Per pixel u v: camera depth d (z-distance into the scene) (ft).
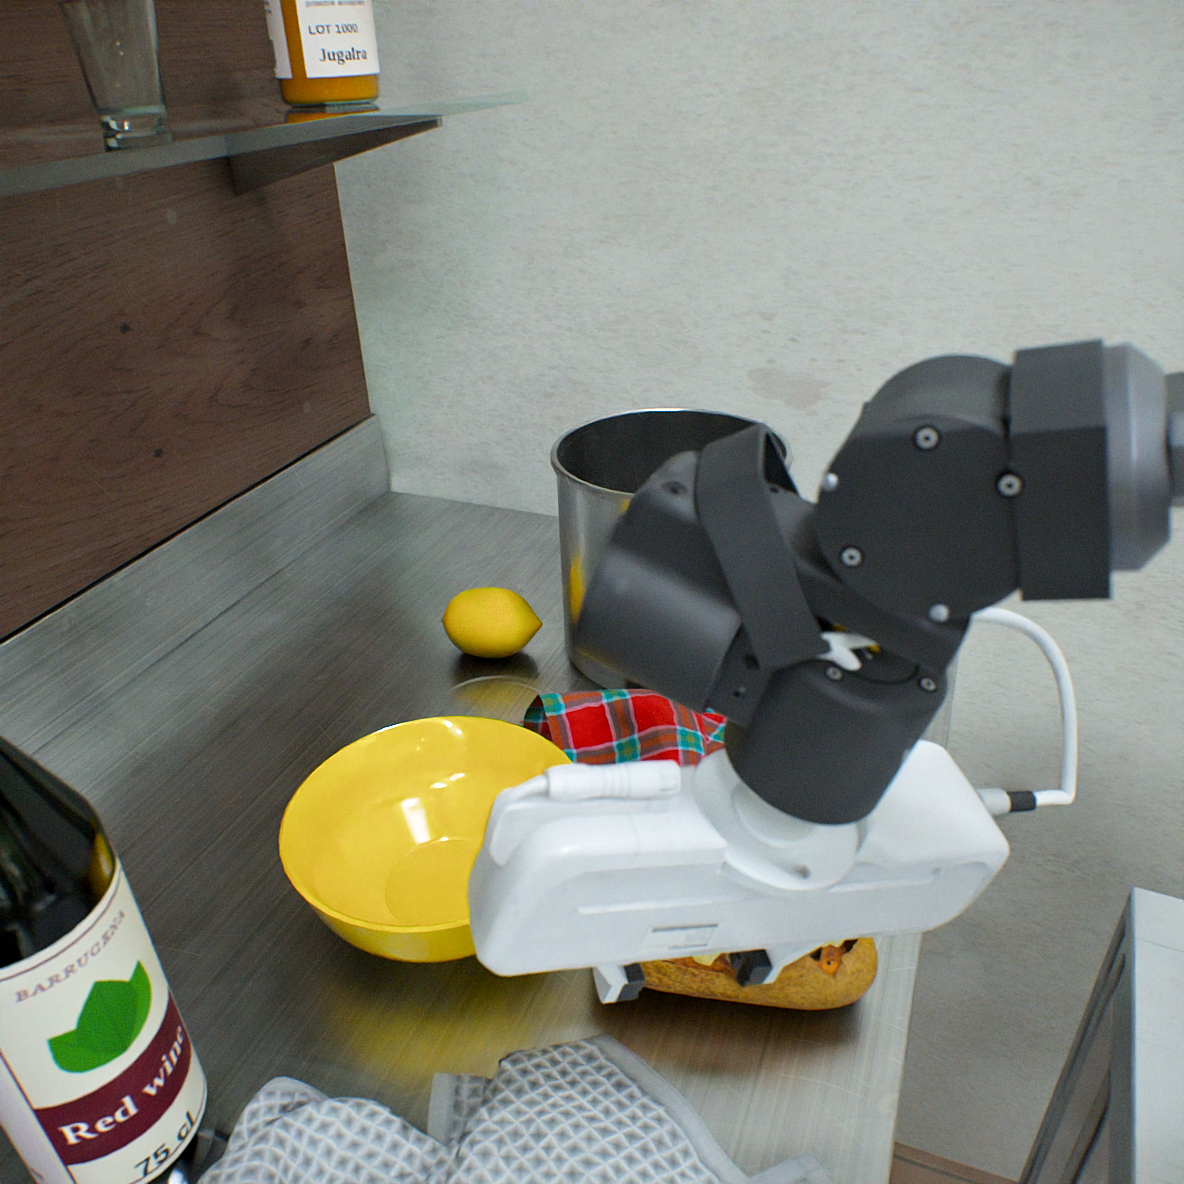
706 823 1.043
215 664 2.572
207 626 2.741
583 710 2.142
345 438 3.214
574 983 1.678
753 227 2.642
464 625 2.469
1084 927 3.364
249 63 2.536
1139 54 2.138
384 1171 1.338
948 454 0.736
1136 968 1.676
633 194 2.720
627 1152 1.302
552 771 0.976
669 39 2.489
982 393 0.767
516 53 2.651
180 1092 1.331
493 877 1.056
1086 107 2.224
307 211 2.854
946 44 2.268
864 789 0.962
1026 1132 3.985
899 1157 4.277
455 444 3.374
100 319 2.244
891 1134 1.429
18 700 2.202
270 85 2.622
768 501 0.871
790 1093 1.490
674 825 1.030
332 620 2.748
